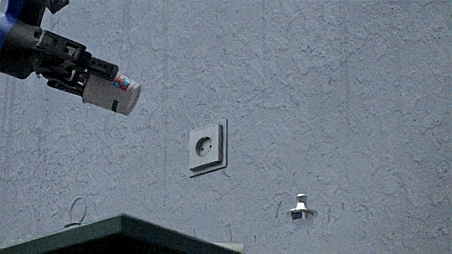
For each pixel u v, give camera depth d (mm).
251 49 1991
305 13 1929
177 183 2014
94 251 1212
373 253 1686
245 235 1868
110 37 2272
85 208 1968
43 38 1430
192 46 2098
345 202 1750
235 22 2039
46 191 2260
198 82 2057
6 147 2398
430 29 1741
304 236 1784
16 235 2283
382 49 1792
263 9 2001
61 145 2273
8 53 1462
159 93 2120
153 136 2095
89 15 2341
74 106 2283
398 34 1780
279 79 1923
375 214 1705
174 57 2122
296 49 1918
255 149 1912
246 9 2030
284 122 1886
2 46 1462
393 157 1715
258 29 1994
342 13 1872
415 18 1767
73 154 2238
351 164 1765
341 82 1829
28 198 2293
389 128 1736
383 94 1764
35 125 2352
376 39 1807
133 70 2192
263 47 1972
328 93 1840
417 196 1665
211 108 2014
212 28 2076
